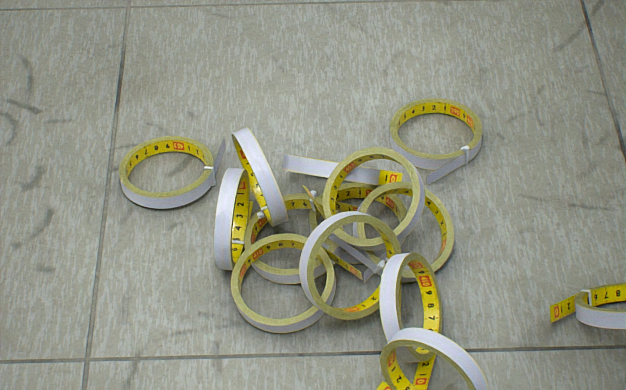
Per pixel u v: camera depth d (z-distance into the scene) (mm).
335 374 1031
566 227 1140
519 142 1217
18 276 1107
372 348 1049
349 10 1361
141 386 1025
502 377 1027
